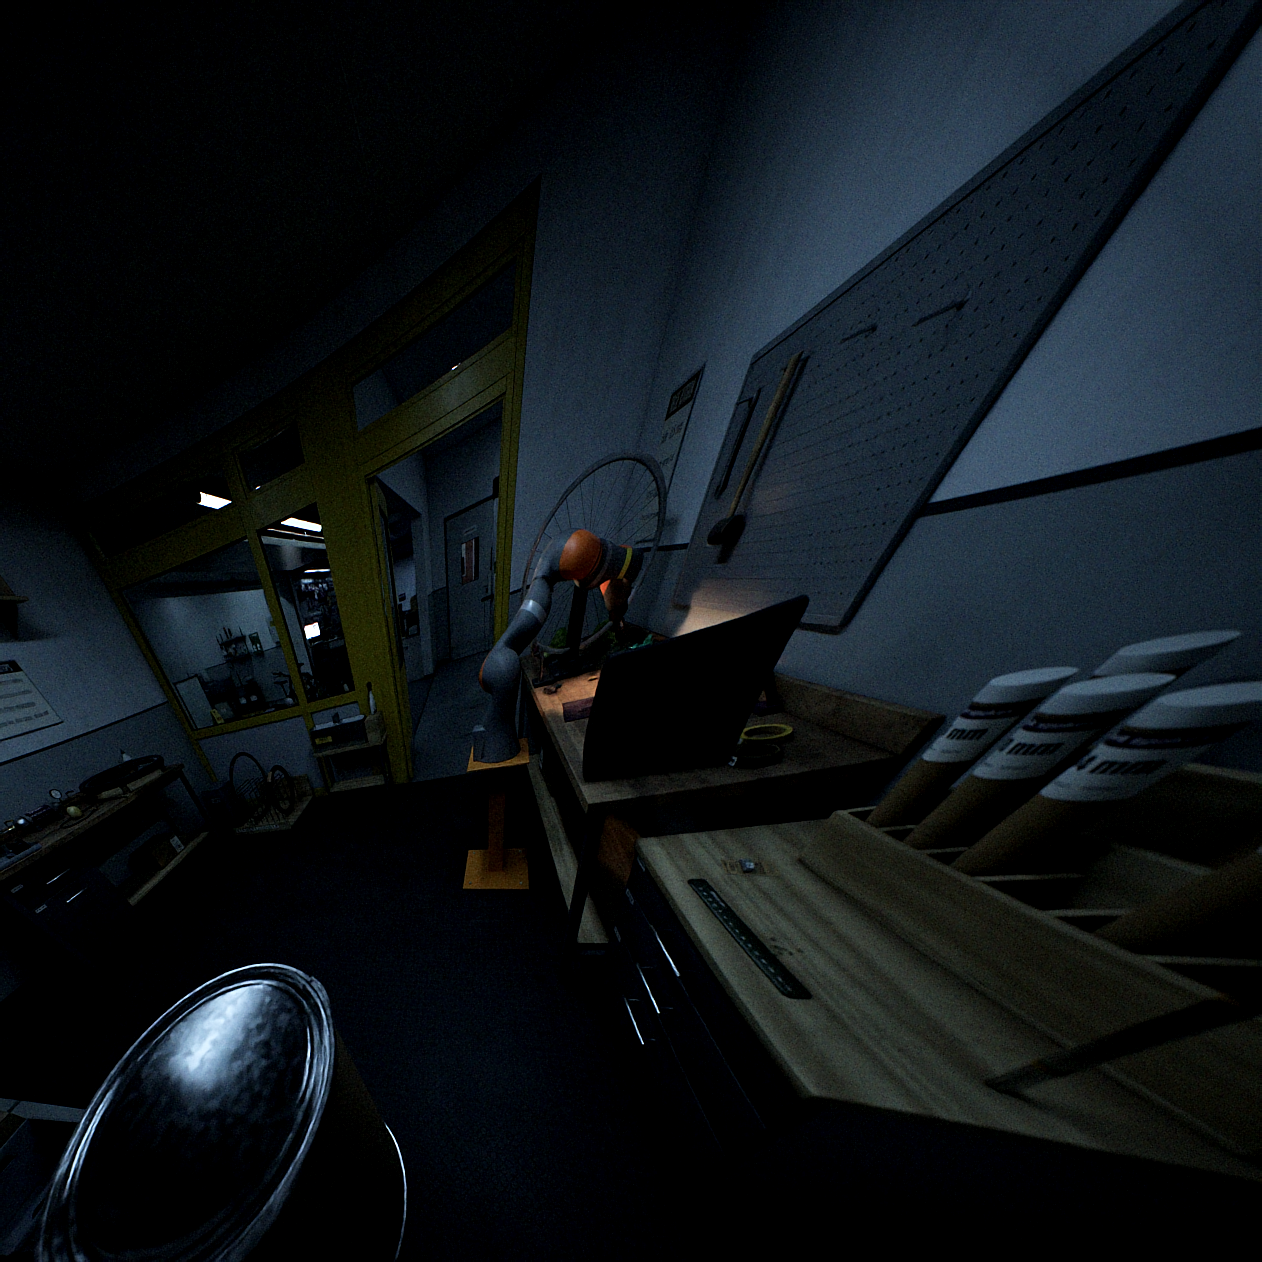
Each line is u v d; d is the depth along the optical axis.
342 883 2.717
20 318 1.851
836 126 1.265
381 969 1.973
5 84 1.306
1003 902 0.609
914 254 0.993
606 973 1.377
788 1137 0.669
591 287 2.031
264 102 1.467
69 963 2.569
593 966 1.659
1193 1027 0.448
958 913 0.648
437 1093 1.421
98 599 3.293
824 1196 0.765
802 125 1.384
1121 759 0.556
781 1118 0.643
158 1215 0.557
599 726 1.050
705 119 1.838
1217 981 0.533
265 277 1.960
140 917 2.931
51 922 2.374
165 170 1.524
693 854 0.973
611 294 2.032
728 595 1.391
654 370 2.117
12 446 2.575
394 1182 1.081
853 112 1.223
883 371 1.005
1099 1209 0.587
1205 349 0.675
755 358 1.386
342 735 3.389
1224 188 0.693
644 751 1.057
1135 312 0.728
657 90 1.826
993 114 0.935
